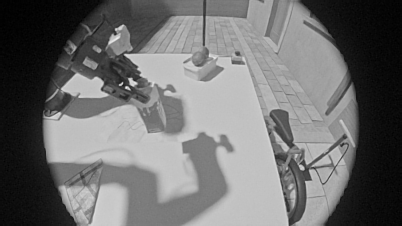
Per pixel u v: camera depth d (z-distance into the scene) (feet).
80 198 1.300
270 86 7.108
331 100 4.808
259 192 1.421
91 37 0.772
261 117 2.117
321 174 4.059
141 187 1.444
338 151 4.584
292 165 2.610
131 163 1.618
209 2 16.704
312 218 3.242
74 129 1.930
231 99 2.382
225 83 2.687
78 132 1.895
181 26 14.298
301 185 2.315
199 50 2.657
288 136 2.471
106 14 17.430
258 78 7.592
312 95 6.409
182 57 3.407
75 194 1.327
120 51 0.728
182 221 1.249
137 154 1.696
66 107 2.206
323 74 5.600
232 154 1.711
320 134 5.086
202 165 1.617
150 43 10.958
